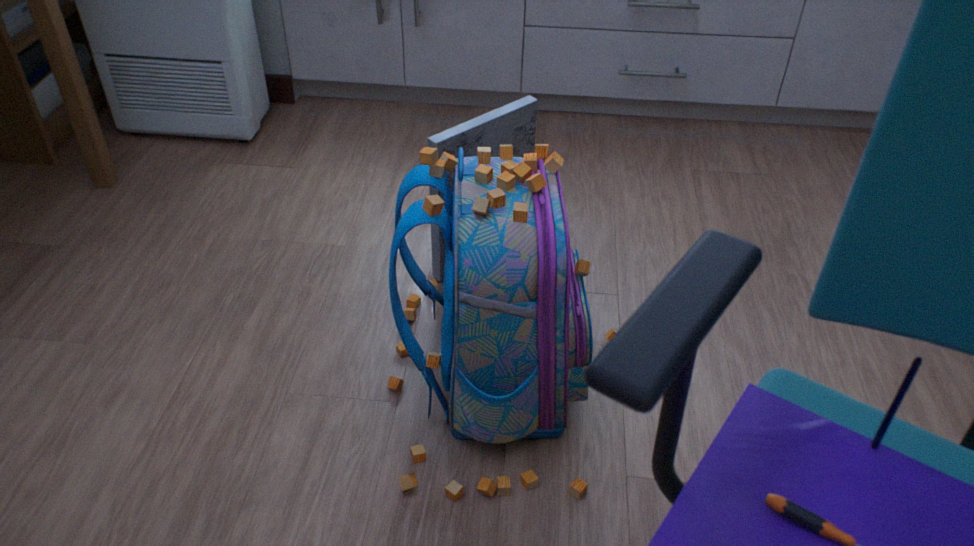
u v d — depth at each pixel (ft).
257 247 5.516
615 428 4.310
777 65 6.486
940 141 2.031
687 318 1.970
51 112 6.408
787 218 5.862
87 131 5.744
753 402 2.608
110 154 6.440
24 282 5.198
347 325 4.915
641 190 6.132
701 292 2.048
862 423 2.551
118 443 4.199
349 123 6.896
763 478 2.377
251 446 4.189
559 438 4.252
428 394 4.482
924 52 1.911
